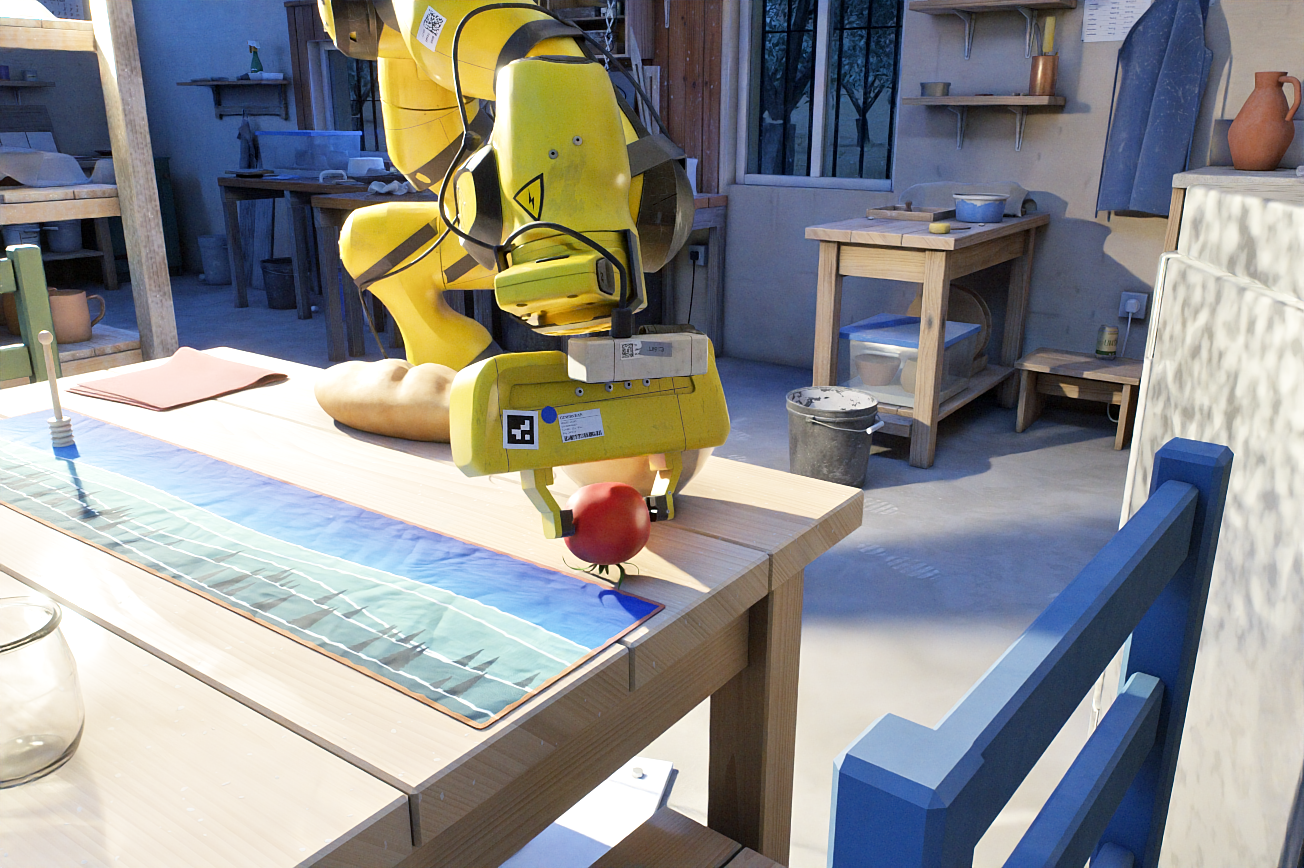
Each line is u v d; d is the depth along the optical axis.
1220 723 1.121
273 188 5.324
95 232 6.535
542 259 0.640
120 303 5.923
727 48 4.312
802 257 4.346
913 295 4.100
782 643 0.878
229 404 1.130
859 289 4.229
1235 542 1.105
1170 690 0.593
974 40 3.727
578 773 0.694
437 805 0.499
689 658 0.791
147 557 0.734
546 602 0.669
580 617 0.649
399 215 1.239
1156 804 0.616
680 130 4.529
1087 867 1.504
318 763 0.504
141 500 0.842
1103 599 0.427
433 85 1.115
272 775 0.495
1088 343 3.753
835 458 2.943
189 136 6.736
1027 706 0.359
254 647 0.613
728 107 4.386
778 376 4.320
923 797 0.280
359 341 4.634
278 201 6.231
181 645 0.615
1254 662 1.046
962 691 1.964
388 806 0.474
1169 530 0.509
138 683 0.574
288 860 0.438
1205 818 1.148
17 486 0.872
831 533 0.834
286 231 6.212
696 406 0.720
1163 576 0.521
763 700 0.877
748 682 0.881
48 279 6.668
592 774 0.708
